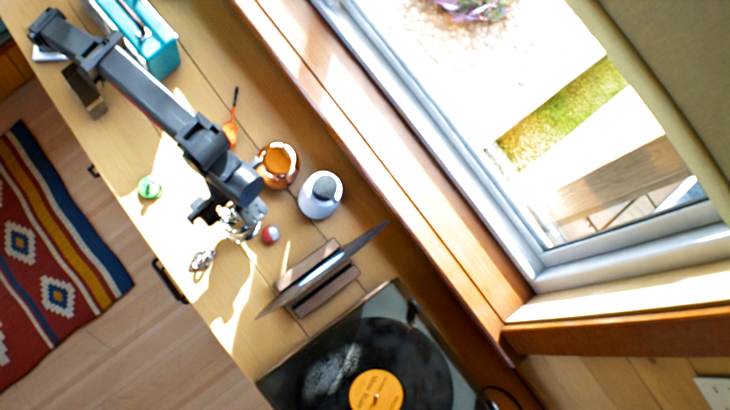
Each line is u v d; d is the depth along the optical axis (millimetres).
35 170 2258
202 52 1583
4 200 2228
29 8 1545
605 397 1196
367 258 1555
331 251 1505
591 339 1050
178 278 1494
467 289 1419
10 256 2201
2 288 2180
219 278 1506
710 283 790
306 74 1449
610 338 989
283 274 1525
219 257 1513
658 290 913
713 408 857
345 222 1562
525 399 1549
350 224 1563
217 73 1579
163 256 1497
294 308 1504
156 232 1503
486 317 1415
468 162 1438
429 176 1448
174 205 1518
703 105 531
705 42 487
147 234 1500
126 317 2229
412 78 1426
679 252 906
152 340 2229
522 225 1407
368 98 1458
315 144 1582
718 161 554
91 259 2237
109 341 2208
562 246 1322
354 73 1463
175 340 2239
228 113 1567
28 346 2160
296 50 1455
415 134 1458
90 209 2270
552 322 1186
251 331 1496
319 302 1484
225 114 1566
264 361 1489
